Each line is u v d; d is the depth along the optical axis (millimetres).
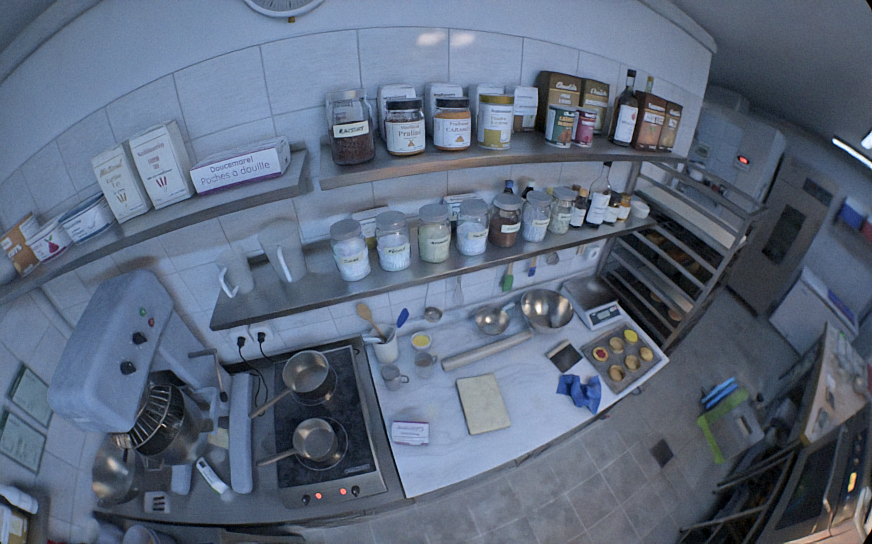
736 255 936
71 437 414
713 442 1273
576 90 718
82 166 396
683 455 1314
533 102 721
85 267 545
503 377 1109
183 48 395
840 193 1029
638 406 1714
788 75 548
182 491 590
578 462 1470
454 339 1274
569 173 1051
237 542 612
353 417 885
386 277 768
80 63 241
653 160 745
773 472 788
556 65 742
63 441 364
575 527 1133
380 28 553
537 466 1491
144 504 512
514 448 871
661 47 764
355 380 1002
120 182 383
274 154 491
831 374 632
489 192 988
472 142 663
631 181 1162
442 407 1015
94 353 341
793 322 1694
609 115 925
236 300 695
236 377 1010
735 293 2470
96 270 575
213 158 486
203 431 628
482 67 696
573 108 632
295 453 762
